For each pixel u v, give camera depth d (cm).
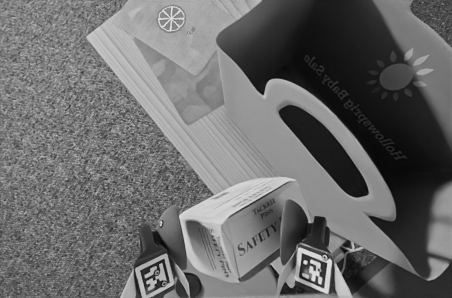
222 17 60.5
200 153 58.1
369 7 32.3
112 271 113.4
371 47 36.3
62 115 120.7
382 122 46.0
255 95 30.2
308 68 53.6
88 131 119.5
